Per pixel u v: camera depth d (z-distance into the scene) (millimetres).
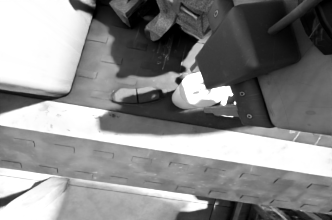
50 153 265
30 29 153
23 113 240
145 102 241
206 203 1025
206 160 264
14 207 672
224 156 258
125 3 214
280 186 286
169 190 305
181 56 257
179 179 287
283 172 271
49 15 169
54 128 243
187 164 266
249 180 281
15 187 958
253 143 261
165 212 1011
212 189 298
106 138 248
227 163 266
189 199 1018
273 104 52
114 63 251
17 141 252
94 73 250
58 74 209
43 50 175
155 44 255
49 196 807
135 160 264
